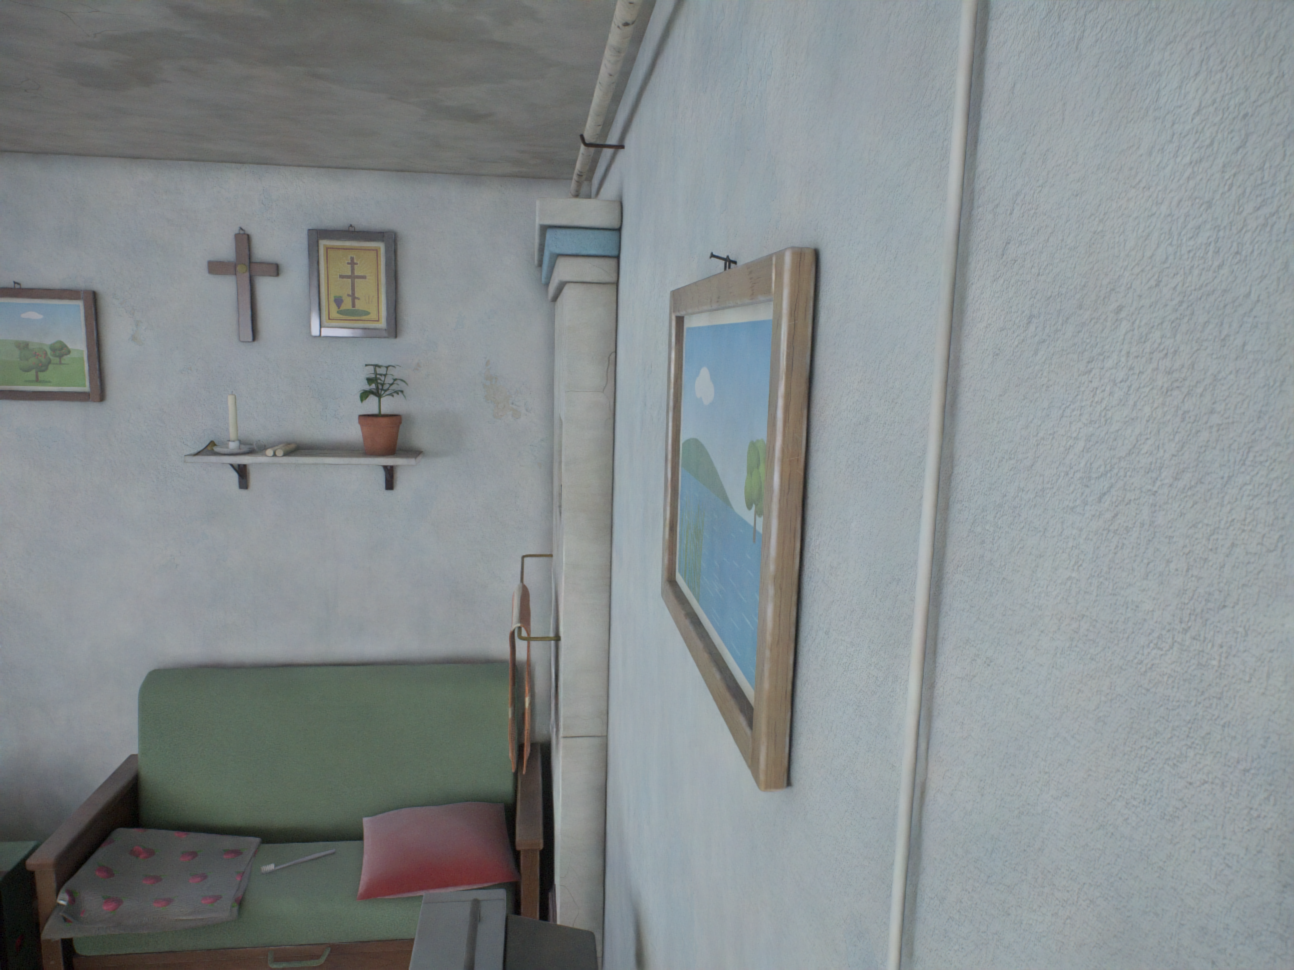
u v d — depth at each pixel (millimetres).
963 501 356
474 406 2730
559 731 2040
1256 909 212
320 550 2745
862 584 462
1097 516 272
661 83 1198
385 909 2294
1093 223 275
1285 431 205
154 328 2584
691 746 947
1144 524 251
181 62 1603
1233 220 220
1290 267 204
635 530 1474
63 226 2513
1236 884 218
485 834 2419
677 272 1059
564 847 1987
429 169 2548
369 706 2660
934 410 361
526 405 2749
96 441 2615
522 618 2067
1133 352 256
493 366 2717
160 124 2087
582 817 1980
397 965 2352
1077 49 283
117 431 2617
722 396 760
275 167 2553
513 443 2763
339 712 2650
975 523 346
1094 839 273
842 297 494
